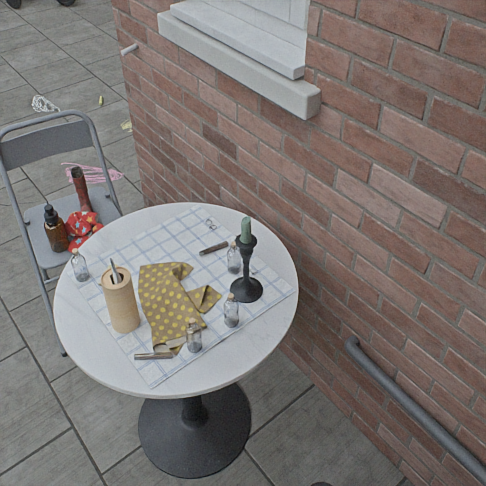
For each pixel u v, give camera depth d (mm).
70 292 1449
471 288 1216
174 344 1300
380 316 1534
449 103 1063
